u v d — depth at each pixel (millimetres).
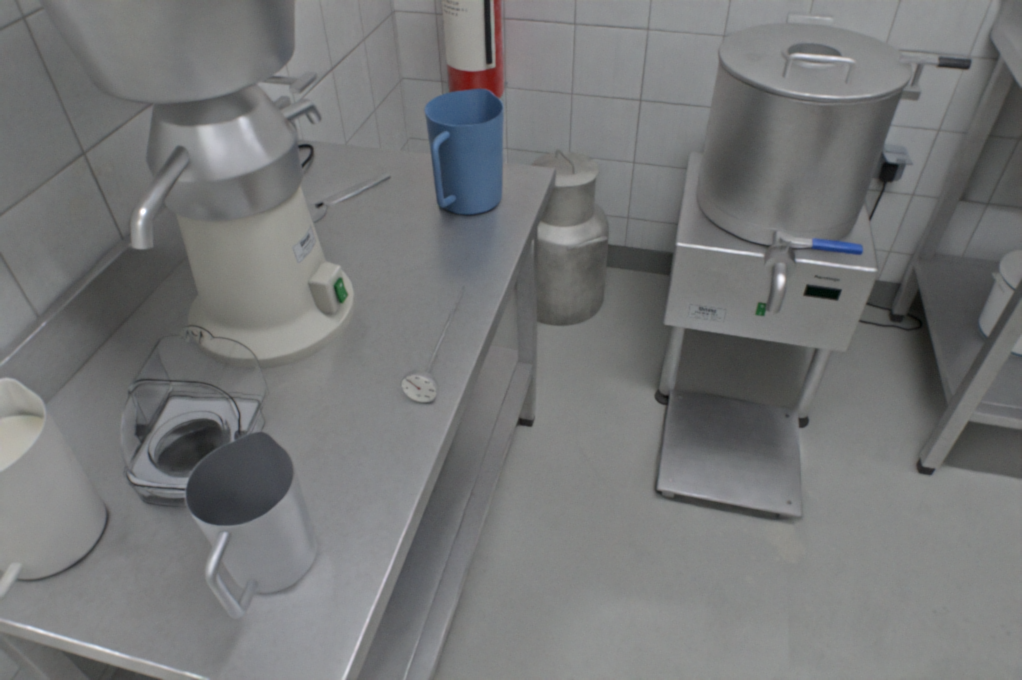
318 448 974
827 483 1830
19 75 960
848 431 1952
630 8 1925
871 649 1521
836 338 1723
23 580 836
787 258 1509
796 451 1844
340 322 1130
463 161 1293
